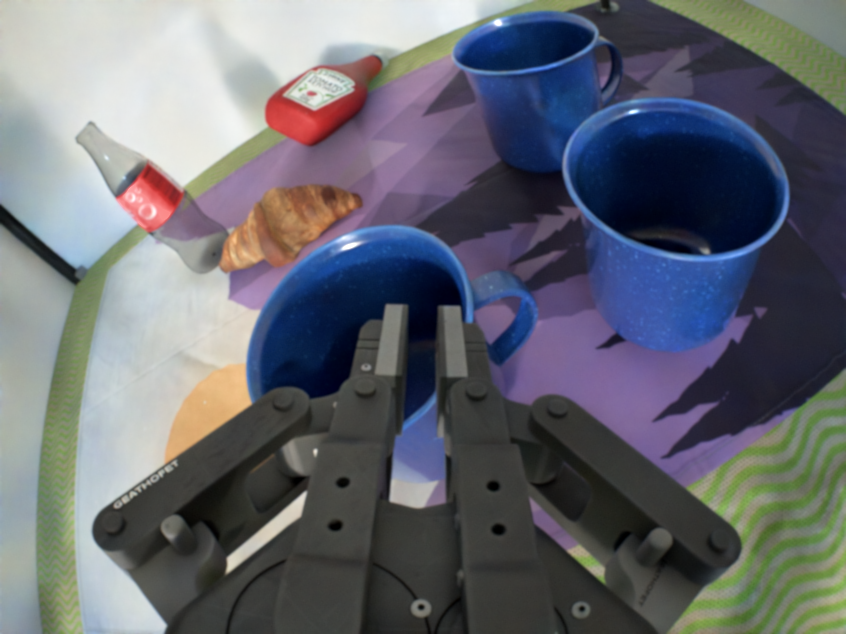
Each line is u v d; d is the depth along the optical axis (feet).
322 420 0.319
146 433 1.150
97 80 1.377
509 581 0.174
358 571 0.179
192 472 0.246
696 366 0.698
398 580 0.199
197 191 1.864
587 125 0.641
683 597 0.190
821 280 0.645
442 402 0.363
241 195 1.630
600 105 0.930
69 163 1.599
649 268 0.537
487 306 0.940
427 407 0.493
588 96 0.869
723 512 0.552
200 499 0.235
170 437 1.099
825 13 0.831
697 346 0.671
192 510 0.231
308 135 1.393
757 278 0.720
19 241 1.682
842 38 0.825
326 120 1.375
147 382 1.270
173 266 1.575
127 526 0.201
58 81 1.273
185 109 1.687
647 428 0.684
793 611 0.392
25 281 1.670
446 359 0.367
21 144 1.378
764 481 0.542
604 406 0.736
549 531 0.660
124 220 1.985
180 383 1.196
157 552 0.210
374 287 0.797
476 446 0.262
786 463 0.536
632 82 1.158
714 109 0.558
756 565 0.475
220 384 1.124
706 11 1.271
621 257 0.567
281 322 0.707
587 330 0.824
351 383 0.333
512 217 1.042
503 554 0.194
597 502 0.263
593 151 0.671
